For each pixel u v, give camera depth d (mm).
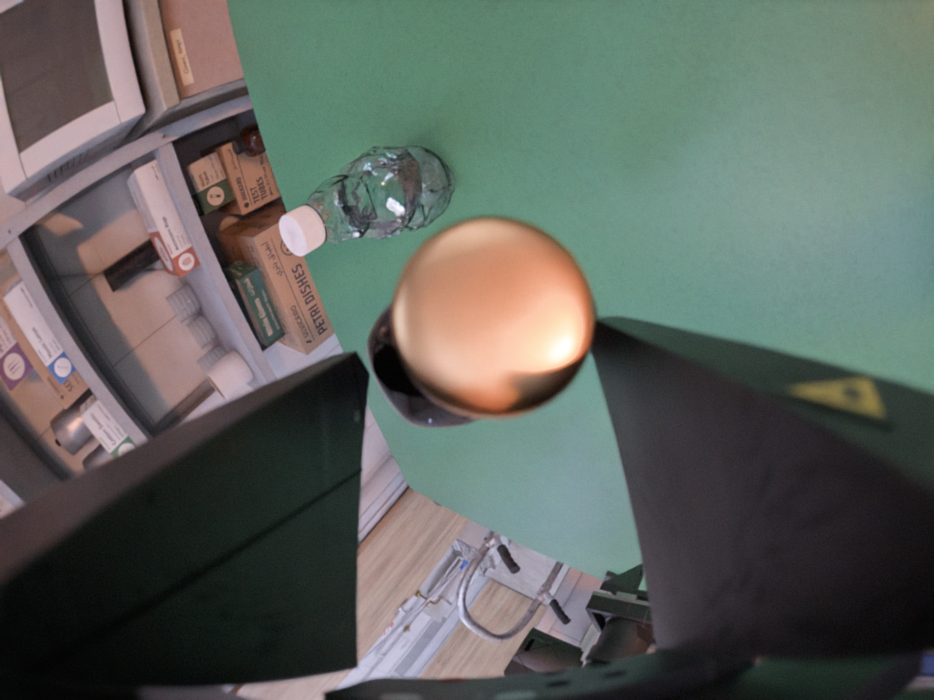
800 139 174
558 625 1333
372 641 2190
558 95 254
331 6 285
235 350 965
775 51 148
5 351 452
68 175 580
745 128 194
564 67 237
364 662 2441
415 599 2863
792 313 245
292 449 60
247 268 950
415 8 255
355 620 66
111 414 591
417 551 2357
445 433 684
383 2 262
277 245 927
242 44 373
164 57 367
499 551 1076
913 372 187
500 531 848
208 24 415
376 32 287
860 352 218
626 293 329
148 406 960
